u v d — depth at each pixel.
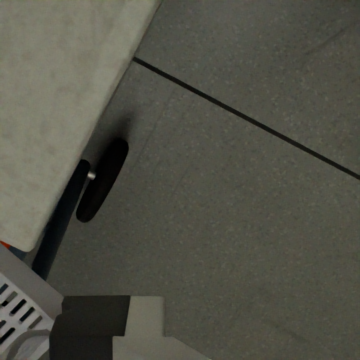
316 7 1.119
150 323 0.096
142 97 1.207
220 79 1.183
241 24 1.139
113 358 0.092
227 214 1.298
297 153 1.234
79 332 0.093
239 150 1.239
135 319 0.097
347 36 1.136
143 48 1.169
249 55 1.161
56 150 0.322
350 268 1.331
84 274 1.381
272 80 1.178
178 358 0.084
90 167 1.201
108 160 1.139
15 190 0.333
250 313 1.394
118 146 1.157
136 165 1.266
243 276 1.357
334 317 1.384
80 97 0.310
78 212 1.166
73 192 1.102
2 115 0.317
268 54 1.158
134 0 0.289
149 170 1.269
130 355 0.087
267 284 1.361
